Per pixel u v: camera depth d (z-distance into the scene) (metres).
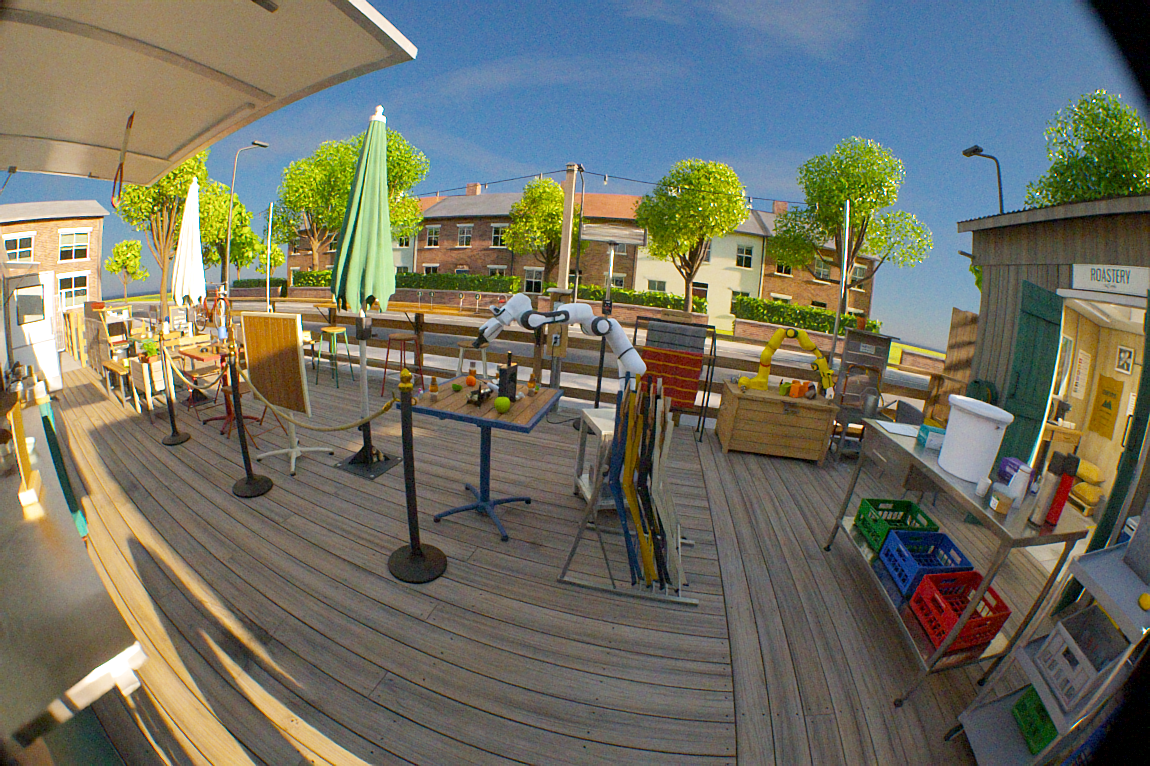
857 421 3.049
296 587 1.403
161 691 0.624
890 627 1.172
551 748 0.882
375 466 2.653
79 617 0.184
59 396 2.569
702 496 2.594
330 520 1.955
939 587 0.985
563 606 1.560
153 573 1.124
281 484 2.209
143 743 0.390
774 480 2.840
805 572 1.709
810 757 0.700
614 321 2.107
